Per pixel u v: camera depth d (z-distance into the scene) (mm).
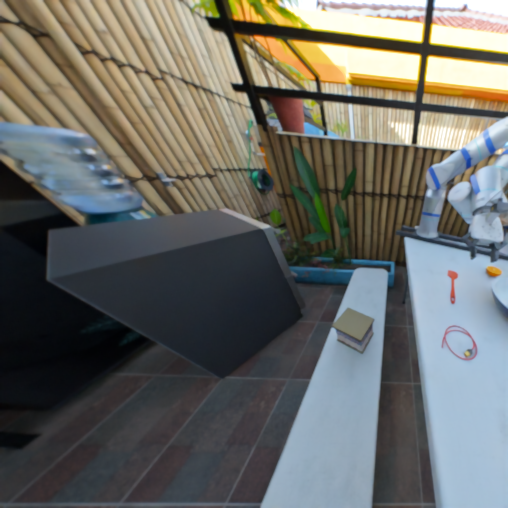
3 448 624
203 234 681
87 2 983
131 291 513
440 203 887
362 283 1036
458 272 728
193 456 642
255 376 891
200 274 645
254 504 564
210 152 1685
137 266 508
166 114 1349
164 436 681
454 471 241
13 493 548
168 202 1401
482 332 459
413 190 1423
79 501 544
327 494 368
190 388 825
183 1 1405
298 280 1569
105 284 470
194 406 768
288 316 1111
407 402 843
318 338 1110
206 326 717
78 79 970
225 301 751
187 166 1505
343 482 384
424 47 942
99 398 767
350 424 470
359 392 538
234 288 766
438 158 1278
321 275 1527
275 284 947
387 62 2736
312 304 1370
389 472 645
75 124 970
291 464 401
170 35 1358
